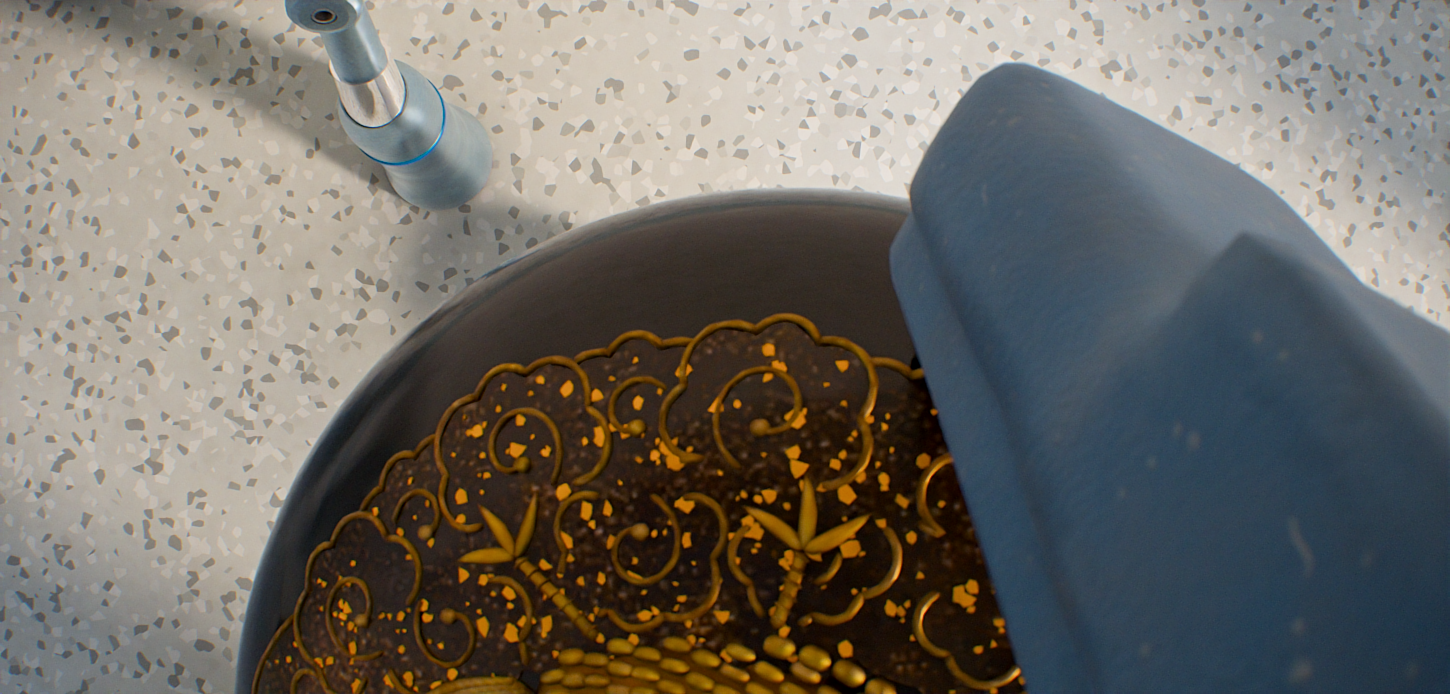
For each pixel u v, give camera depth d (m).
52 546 0.244
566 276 0.077
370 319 0.247
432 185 0.228
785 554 0.066
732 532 0.067
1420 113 0.256
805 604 0.066
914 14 0.251
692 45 0.249
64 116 0.243
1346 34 0.255
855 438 0.067
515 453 0.073
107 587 0.245
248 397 0.246
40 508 0.244
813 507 0.066
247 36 0.245
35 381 0.244
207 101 0.245
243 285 0.246
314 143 0.246
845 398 0.067
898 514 0.065
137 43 0.244
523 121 0.248
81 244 0.244
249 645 0.084
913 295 0.053
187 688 0.246
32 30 0.243
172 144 0.245
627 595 0.069
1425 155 0.256
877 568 0.065
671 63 0.249
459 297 0.082
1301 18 0.255
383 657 0.075
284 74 0.246
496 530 0.072
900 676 0.064
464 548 0.073
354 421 0.081
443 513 0.074
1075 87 0.055
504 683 0.071
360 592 0.076
